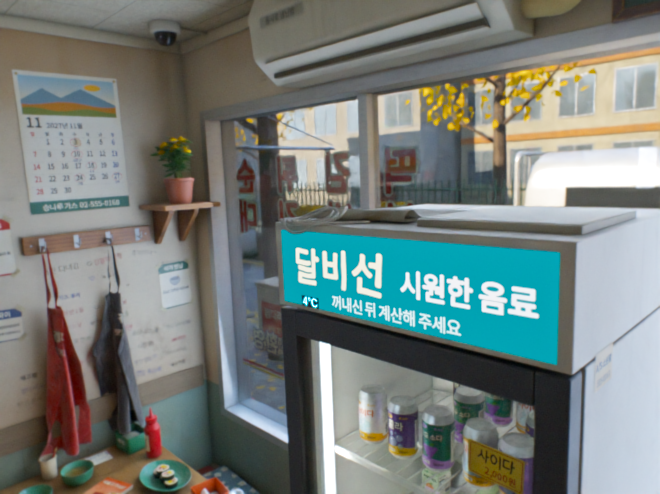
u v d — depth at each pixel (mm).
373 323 893
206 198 2308
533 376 695
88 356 2113
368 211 979
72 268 2043
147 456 2075
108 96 2088
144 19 1925
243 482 2333
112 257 2152
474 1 1101
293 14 1470
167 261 2329
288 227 1027
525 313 690
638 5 1020
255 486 2324
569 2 1069
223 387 2414
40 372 1989
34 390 1979
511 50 1231
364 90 1596
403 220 910
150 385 2304
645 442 957
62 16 1855
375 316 887
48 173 1953
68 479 1866
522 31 1146
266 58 1604
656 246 905
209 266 2368
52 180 1965
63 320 1988
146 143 2218
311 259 988
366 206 1696
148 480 1906
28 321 1946
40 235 1952
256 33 1602
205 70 2186
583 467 714
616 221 800
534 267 673
